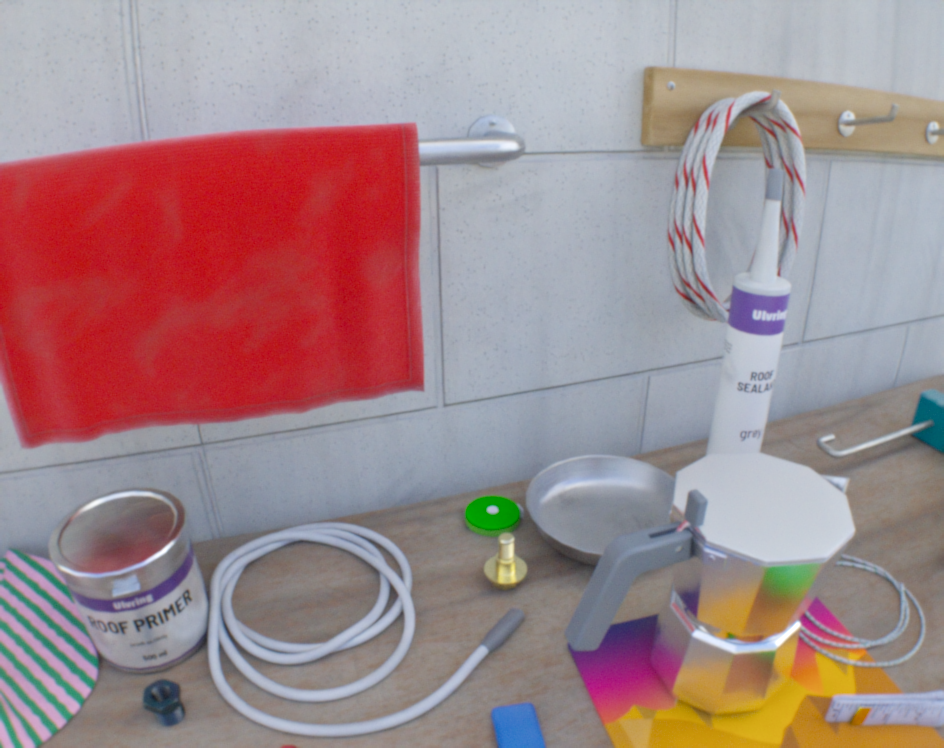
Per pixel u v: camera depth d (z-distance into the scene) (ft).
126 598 1.207
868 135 2.060
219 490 1.817
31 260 1.154
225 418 1.417
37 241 1.144
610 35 1.689
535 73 1.665
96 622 1.229
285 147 1.282
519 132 1.715
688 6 1.726
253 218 1.297
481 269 1.832
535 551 1.742
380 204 1.375
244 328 1.377
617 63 1.727
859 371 2.603
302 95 1.497
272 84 1.463
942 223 2.466
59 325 1.214
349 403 1.853
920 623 1.373
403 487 2.026
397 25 1.505
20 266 1.153
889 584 1.520
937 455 2.086
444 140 1.416
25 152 1.315
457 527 1.845
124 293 1.256
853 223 2.265
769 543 1.025
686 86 1.759
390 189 1.372
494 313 1.899
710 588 1.091
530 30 1.615
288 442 1.835
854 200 2.224
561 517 1.834
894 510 1.816
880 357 2.625
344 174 1.333
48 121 1.310
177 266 1.266
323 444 1.875
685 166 1.793
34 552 1.682
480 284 1.849
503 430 2.069
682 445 2.239
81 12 1.245
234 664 1.356
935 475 1.971
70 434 1.308
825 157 2.101
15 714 1.108
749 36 1.826
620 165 1.852
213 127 1.455
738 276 1.715
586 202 1.861
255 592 1.582
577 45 1.671
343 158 1.324
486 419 2.031
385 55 1.524
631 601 1.551
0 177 1.103
